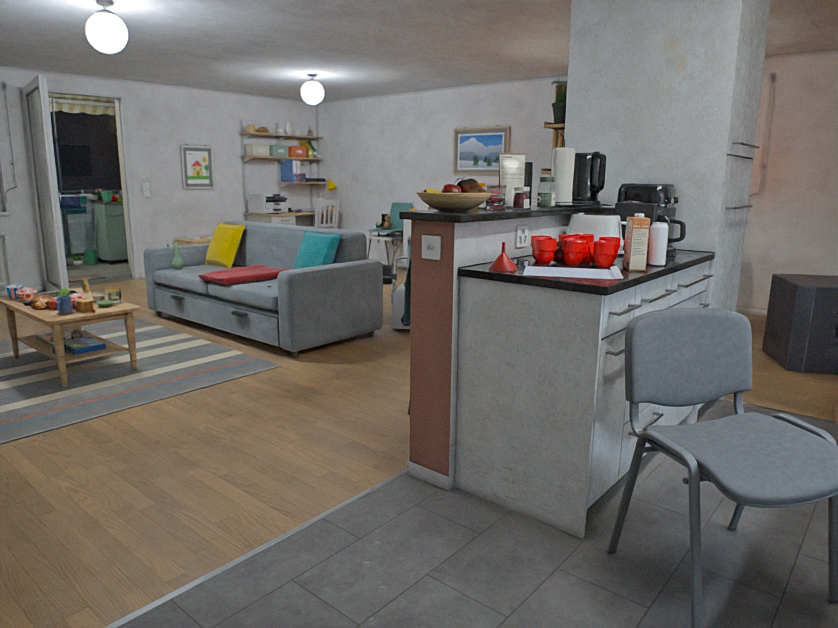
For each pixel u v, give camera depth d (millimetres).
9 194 6175
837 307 3800
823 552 2003
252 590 1816
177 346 4427
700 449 1688
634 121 2949
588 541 2080
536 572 1914
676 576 1890
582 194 2959
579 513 2084
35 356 4143
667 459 2698
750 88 2883
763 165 5372
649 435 1769
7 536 2059
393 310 4895
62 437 2866
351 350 4385
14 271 6320
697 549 1612
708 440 1771
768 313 4363
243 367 3953
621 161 3025
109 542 2042
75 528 2119
